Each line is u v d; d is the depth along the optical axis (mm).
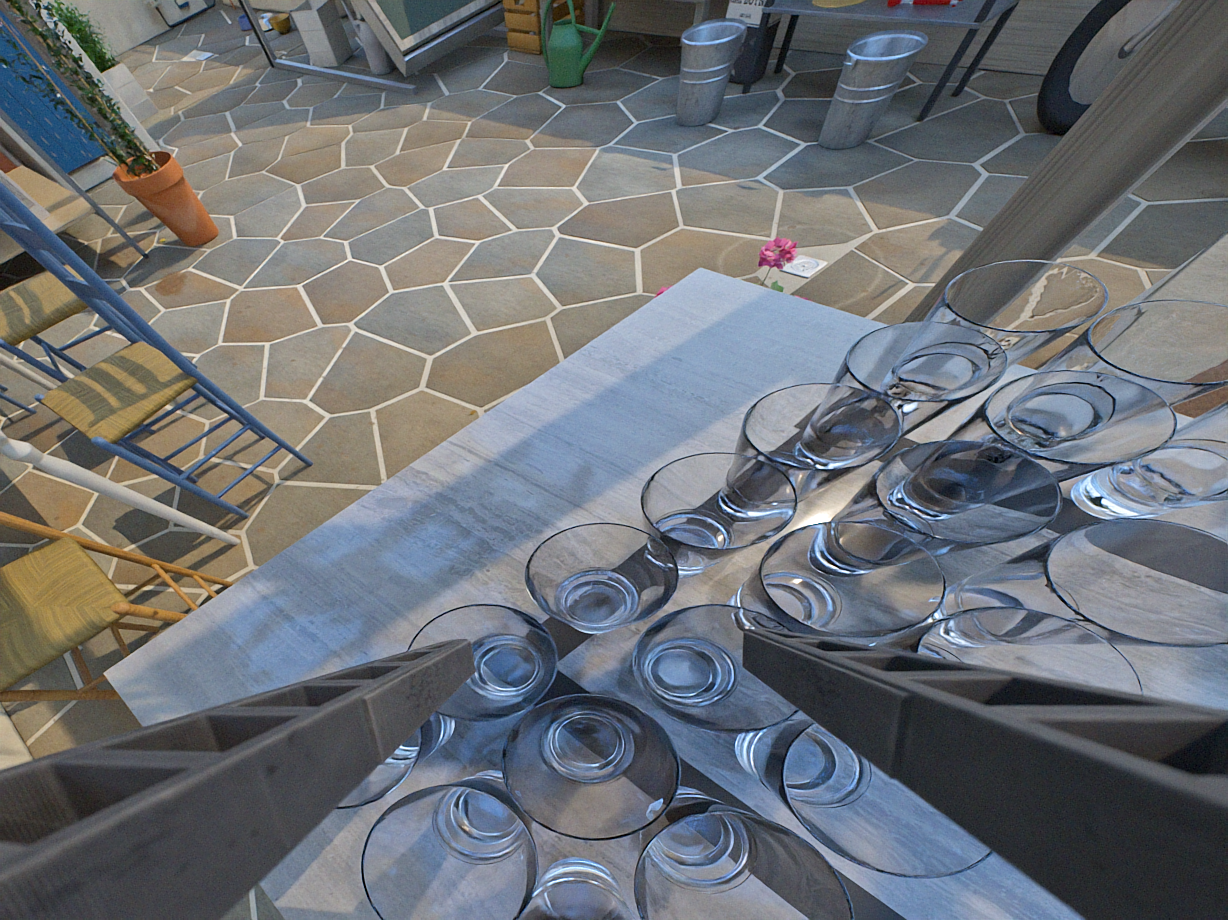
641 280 1565
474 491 346
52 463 890
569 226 1735
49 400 1070
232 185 2294
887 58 1406
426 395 1505
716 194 1674
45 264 912
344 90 2525
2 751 1158
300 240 1993
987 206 1442
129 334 1084
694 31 1686
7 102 2154
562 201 1805
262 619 331
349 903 250
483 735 274
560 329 1527
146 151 1836
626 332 385
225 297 1912
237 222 2141
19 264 2322
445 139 2138
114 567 1431
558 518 325
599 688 274
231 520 1424
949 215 1459
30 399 1846
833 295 1398
